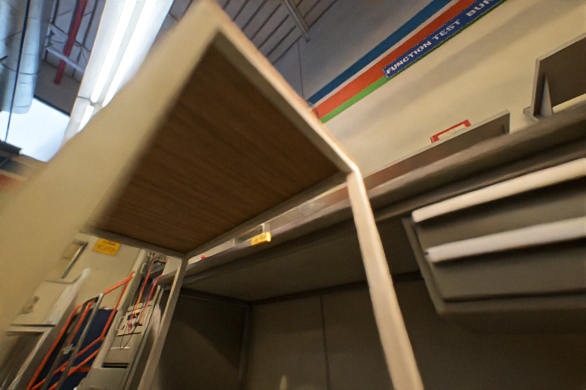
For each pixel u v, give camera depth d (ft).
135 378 3.165
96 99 7.456
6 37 8.779
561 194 1.192
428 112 4.716
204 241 2.736
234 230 2.381
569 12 3.834
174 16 12.824
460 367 2.699
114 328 4.747
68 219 0.285
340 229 1.995
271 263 2.986
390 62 6.405
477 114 4.005
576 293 1.051
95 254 12.824
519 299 1.148
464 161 1.404
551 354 2.349
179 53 0.598
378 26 7.842
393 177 3.772
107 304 12.386
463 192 1.475
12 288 0.234
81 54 14.712
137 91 0.445
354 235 2.268
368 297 3.745
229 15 12.713
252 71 1.009
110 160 0.351
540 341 2.428
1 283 0.230
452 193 1.512
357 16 9.409
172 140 1.440
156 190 1.886
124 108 0.408
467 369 2.658
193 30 0.701
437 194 1.574
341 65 8.319
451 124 4.238
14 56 10.272
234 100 1.209
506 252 1.215
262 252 2.571
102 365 4.430
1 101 12.039
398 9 7.481
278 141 1.441
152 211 2.167
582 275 1.029
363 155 5.388
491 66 4.284
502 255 1.219
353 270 3.219
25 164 12.212
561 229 1.059
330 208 1.969
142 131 0.415
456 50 5.022
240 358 4.581
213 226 2.410
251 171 1.680
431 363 2.870
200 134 1.399
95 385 3.867
